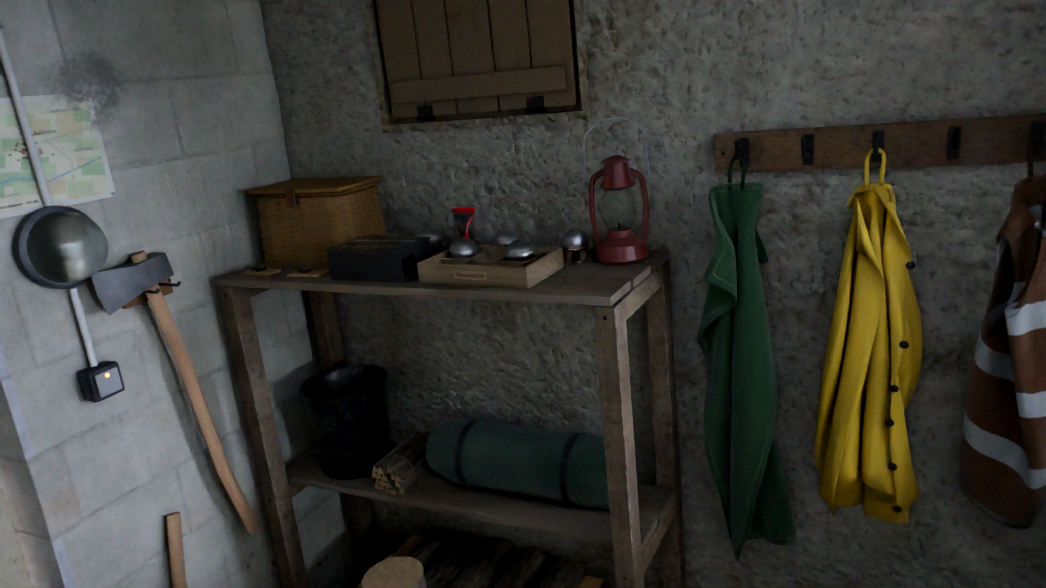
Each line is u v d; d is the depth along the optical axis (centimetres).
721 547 213.6
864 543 194.4
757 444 182.9
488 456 204.7
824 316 181.7
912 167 164.3
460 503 209.0
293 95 233.4
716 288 178.2
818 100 168.6
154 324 202.7
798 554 202.8
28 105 172.5
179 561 207.8
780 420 194.3
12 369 172.5
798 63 168.0
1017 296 147.5
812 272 180.1
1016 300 147.7
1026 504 159.8
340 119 227.9
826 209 174.2
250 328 217.8
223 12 218.3
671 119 184.2
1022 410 150.8
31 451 176.8
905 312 159.7
